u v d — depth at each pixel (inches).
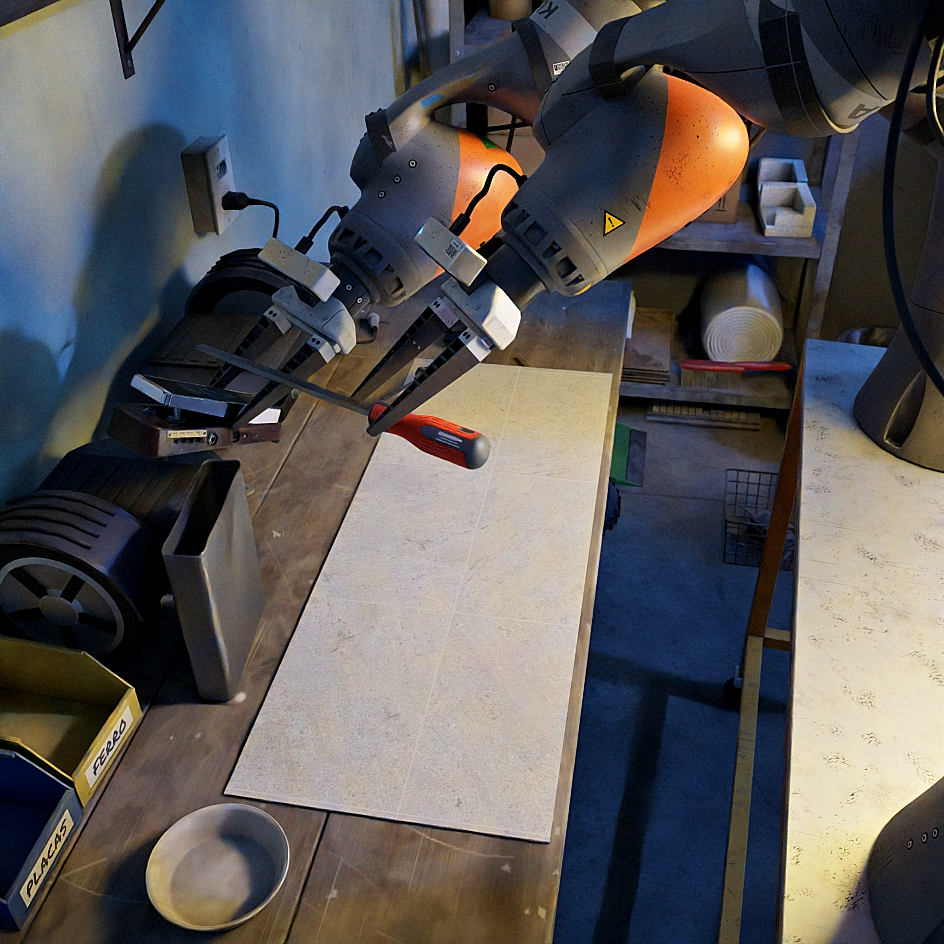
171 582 33.74
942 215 46.64
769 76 26.43
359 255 38.62
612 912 63.76
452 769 34.53
